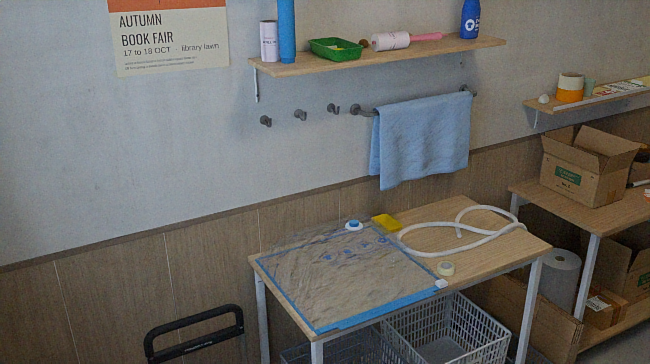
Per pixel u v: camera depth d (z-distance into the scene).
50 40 1.365
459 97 1.954
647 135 2.775
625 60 2.478
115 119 1.508
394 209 2.125
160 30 1.480
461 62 2.011
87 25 1.393
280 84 1.707
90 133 1.490
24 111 1.394
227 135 1.684
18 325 1.583
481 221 2.070
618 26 2.372
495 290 2.567
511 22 2.070
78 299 1.642
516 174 2.398
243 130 1.703
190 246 1.758
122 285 1.694
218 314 1.730
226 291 1.887
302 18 1.664
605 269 2.568
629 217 2.130
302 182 1.878
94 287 1.652
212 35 1.550
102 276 1.652
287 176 1.841
